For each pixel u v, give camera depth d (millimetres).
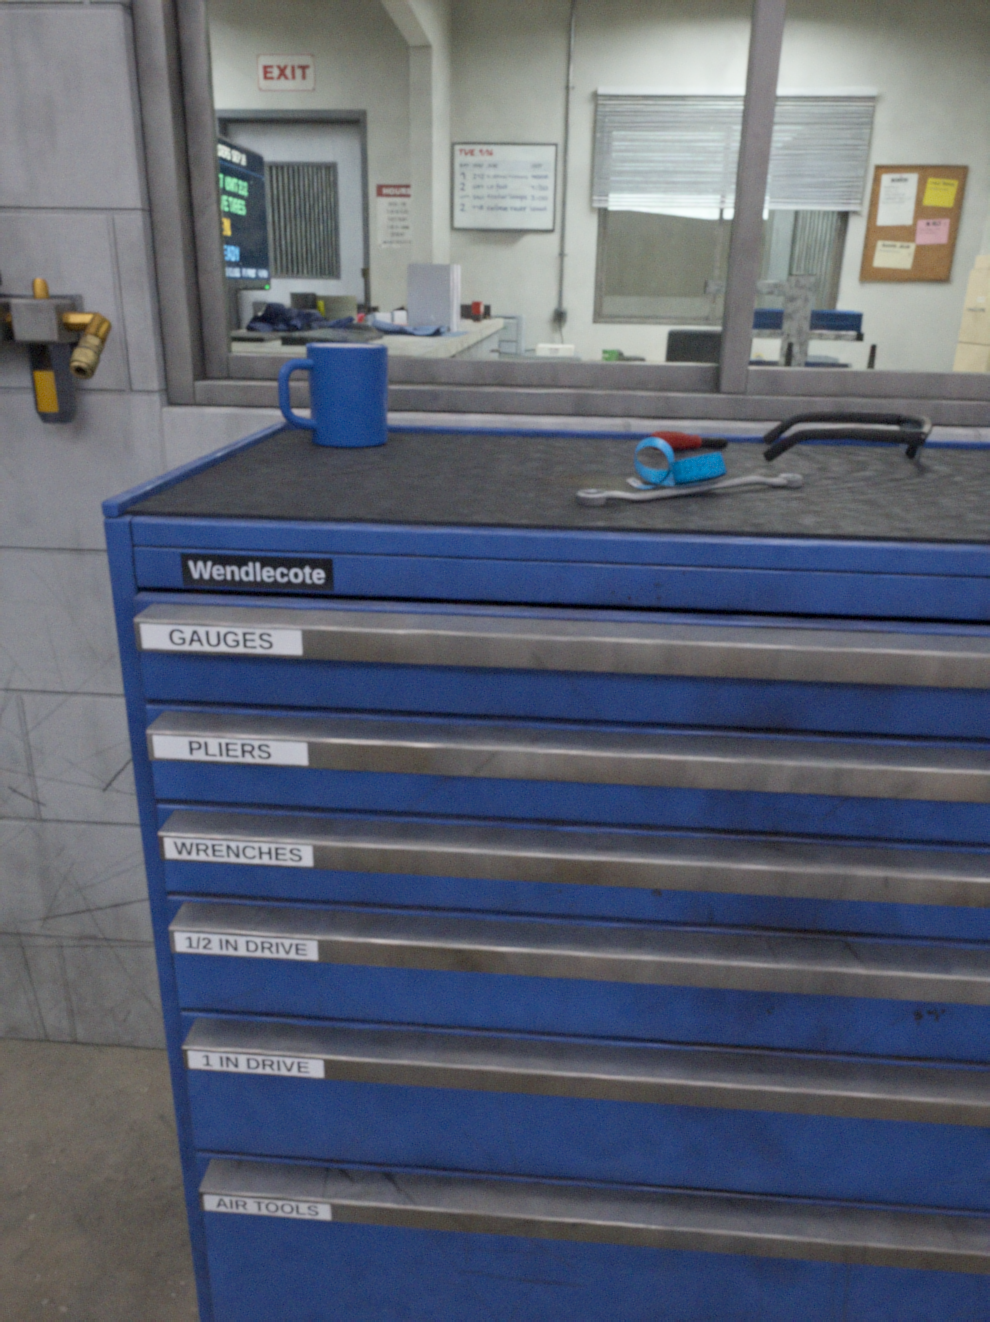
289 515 702
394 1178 867
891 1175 831
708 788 681
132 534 704
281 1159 879
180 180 1165
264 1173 869
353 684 711
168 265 1187
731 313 1164
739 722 699
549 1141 847
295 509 720
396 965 753
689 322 6240
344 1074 794
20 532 1294
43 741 1401
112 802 1428
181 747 701
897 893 698
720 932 761
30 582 1317
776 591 682
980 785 665
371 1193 852
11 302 1122
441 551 690
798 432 933
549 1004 796
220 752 700
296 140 6129
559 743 690
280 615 681
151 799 779
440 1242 898
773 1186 845
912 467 947
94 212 1149
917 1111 764
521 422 1196
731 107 5726
